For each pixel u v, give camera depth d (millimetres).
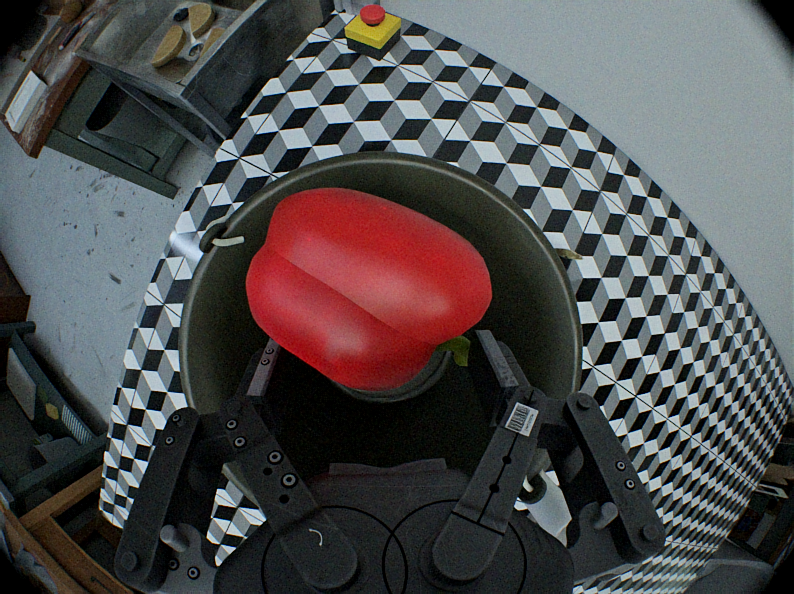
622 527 52
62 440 939
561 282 214
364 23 376
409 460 310
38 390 975
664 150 377
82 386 1198
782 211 251
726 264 468
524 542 54
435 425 356
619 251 459
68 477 859
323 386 418
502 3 312
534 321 246
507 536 56
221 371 233
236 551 51
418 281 90
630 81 311
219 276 214
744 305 482
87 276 1183
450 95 439
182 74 536
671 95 279
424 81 437
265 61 527
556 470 91
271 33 476
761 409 502
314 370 423
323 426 342
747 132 220
